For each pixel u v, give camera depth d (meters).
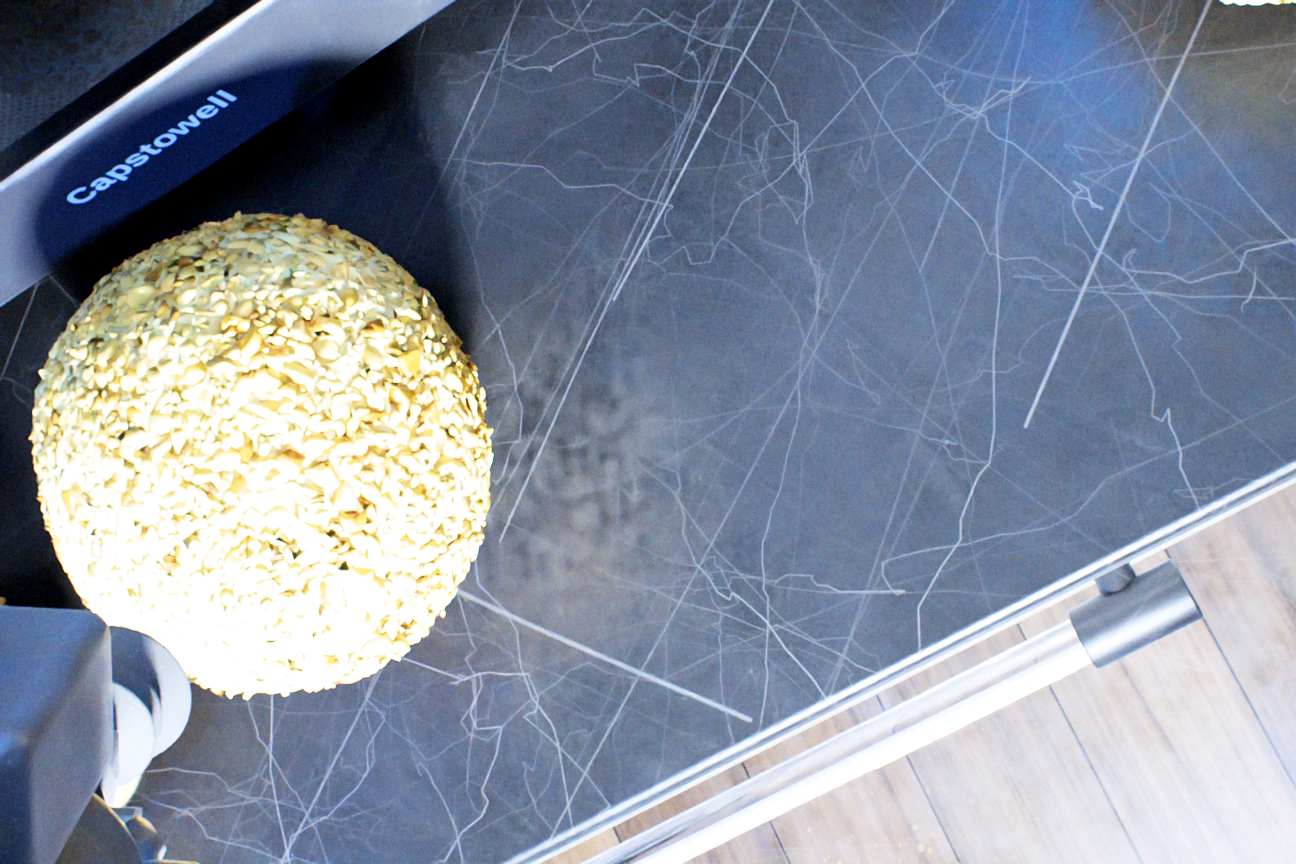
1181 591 0.464
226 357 0.343
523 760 0.410
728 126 0.405
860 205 0.393
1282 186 0.363
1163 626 0.467
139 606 0.359
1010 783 1.265
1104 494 0.370
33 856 0.180
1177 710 1.230
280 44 0.396
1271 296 0.362
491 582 0.416
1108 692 1.247
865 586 0.386
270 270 0.355
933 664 1.180
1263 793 1.206
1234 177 0.366
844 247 0.393
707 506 0.400
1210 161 0.368
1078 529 0.371
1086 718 1.251
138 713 0.256
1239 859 1.208
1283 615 1.211
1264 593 1.217
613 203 0.414
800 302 0.396
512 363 0.419
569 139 0.419
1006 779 1.266
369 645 0.363
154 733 0.258
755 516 0.396
